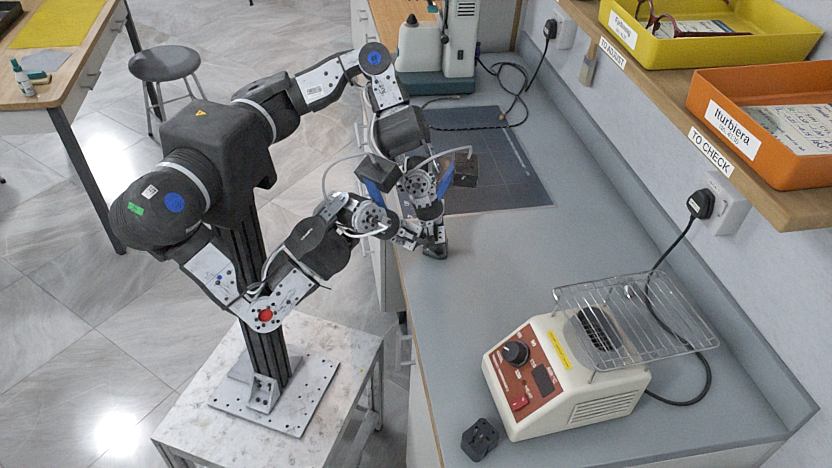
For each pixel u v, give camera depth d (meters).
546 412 0.799
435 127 1.510
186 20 4.104
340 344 1.467
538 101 1.643
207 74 3.507
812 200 0.559
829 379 0.825
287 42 3.888
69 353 1.966
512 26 1.851
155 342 2.011
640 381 0.804
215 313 2.116
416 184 1.004
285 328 1.499
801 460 0.891
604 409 0.833
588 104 1.469
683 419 0.898
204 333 2.046
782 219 0.547
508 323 1.030
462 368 0.955
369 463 1.709
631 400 0.835
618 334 0.811
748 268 0.962
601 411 0.835
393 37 2.129
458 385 0.930
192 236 0.794
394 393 1.889
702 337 1.021
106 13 2.324
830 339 0.816
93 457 1.697
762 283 0.934
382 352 1.515
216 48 3.782
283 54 3.749
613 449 0.857
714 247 1.041
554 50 1.643
